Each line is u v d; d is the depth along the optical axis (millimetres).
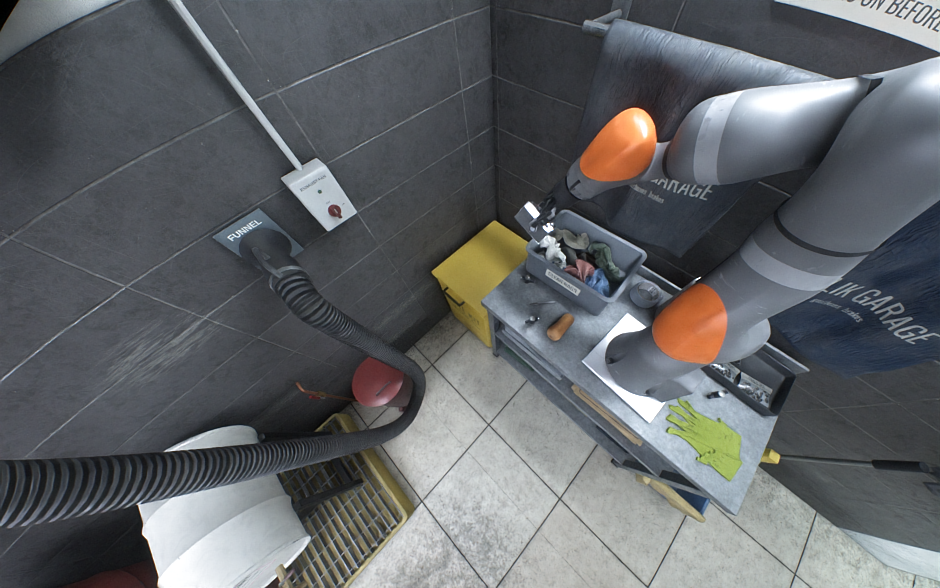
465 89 918
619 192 755
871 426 812
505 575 1284
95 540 851
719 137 350
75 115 375
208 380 862
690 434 783
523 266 1118
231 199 621
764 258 380
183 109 472
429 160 1001
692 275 947
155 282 600
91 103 381
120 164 450
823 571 1203
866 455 893
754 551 1266
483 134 1123
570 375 893
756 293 405
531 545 1335
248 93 529
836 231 287
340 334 720
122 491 322
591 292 874
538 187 1206
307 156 690
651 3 543
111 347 601
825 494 1188
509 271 1406
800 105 300
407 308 1537
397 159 898
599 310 942
